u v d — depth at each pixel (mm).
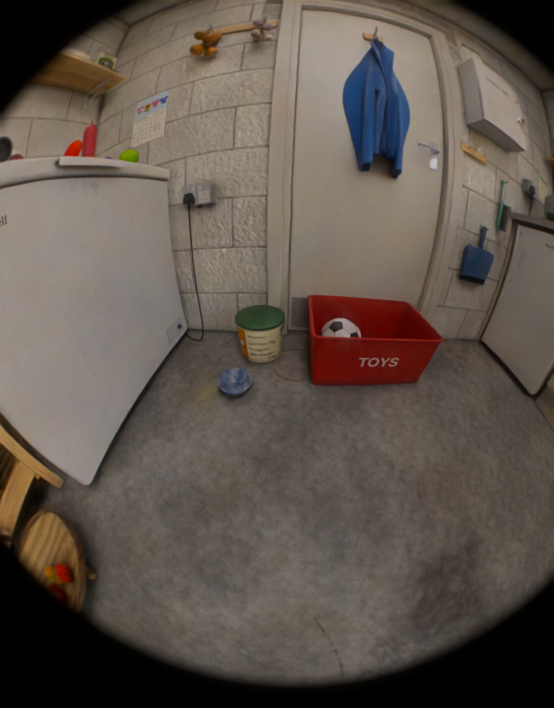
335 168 679
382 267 903
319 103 510
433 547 223
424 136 538
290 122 542
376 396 720
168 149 573
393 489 406
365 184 708
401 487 407
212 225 786
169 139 545
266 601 150
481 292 899
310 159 662
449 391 713
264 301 979
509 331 764
